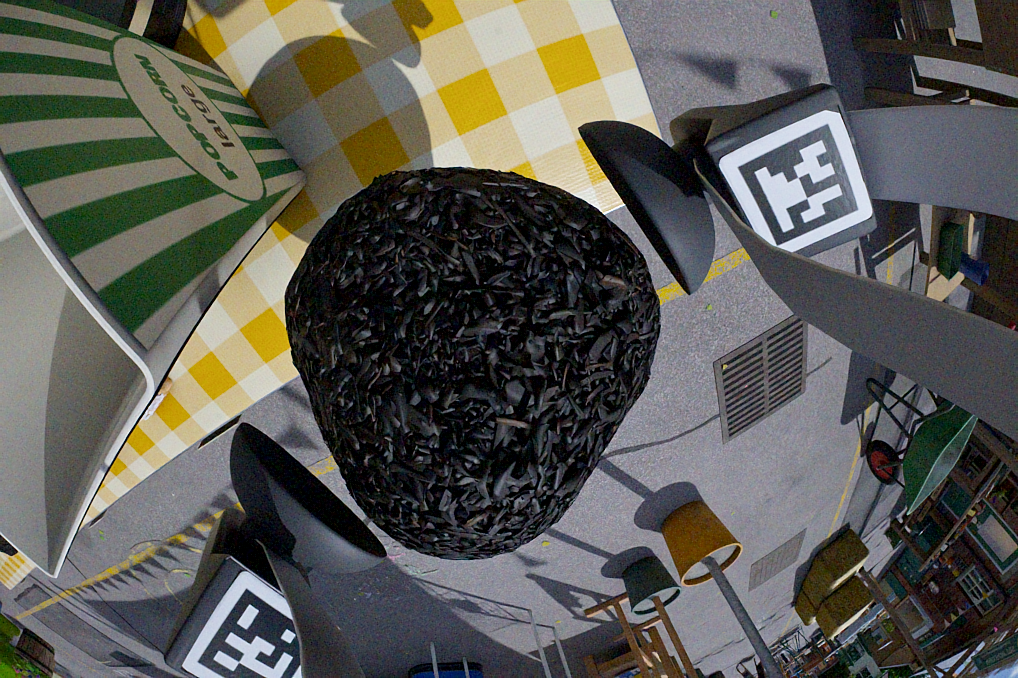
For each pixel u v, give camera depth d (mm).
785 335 1345
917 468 1422
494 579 1678
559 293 76
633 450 1433
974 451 3654
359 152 168
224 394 209
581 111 181
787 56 826
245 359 203
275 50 131
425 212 70
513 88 169
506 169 189
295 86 144
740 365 1356
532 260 72
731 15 750
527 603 1871
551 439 74
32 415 62
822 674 11157
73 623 1405
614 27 161
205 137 81
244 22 118
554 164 193
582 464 83
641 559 1888
